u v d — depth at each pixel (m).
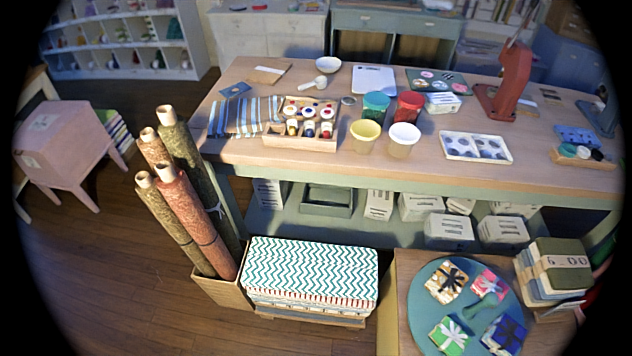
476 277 0.885
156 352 1.142
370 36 2.596
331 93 1.011
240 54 2.451
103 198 1.744
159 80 2.833
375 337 1.224
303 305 1.055
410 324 0.798
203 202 0.772
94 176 1.879
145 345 1.158
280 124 0.817
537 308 0.839
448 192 0.841
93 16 2.319
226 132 0.810
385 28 2.125
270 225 1.389
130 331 1.194
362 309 1.010
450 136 0.844
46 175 1.374
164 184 0.597
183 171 0.635
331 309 1.053
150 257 1.472
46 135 1.271
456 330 0.744
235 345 1.189
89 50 2.871
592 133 0.871
